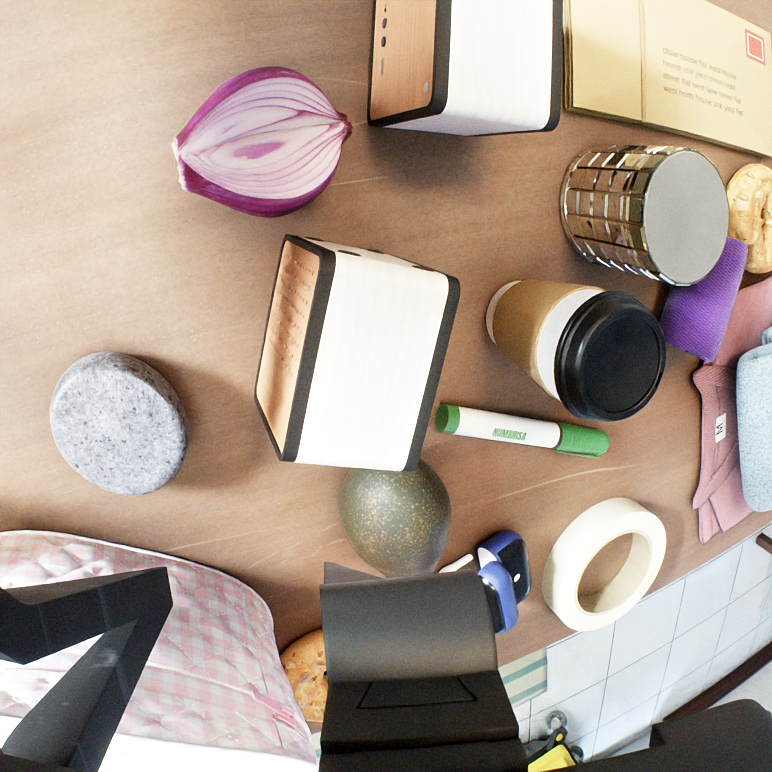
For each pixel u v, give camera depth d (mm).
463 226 347
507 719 53
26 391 293
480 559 422
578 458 432
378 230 332
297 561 381
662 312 418
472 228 349
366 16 289
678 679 2006
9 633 78
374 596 69
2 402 289
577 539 437
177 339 314
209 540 357
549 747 1664
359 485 322
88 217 278
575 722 1833
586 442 406
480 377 382
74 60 247
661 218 298
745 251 359
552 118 247
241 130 250
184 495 342
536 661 1612
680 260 311
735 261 358
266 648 329
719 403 464
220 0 262
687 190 298
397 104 267
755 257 405
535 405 404
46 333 288
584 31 316
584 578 479
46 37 237
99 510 327
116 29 249
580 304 281
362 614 67
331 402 256
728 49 353
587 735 1901
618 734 1991
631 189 300
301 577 386
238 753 227
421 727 53
